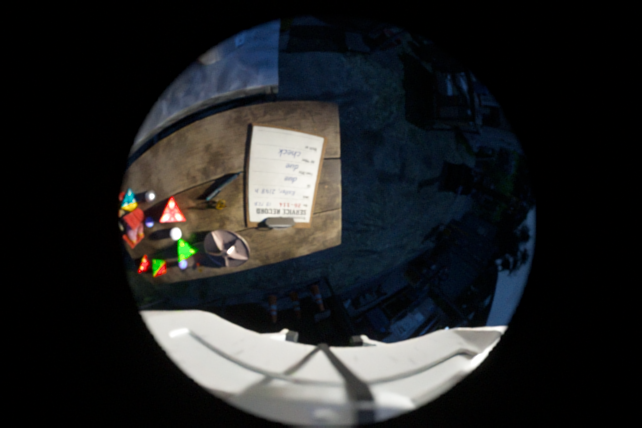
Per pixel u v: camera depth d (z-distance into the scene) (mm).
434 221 2886
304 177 378
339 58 624
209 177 266
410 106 1106
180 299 1093
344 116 983
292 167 350
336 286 2319
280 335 76
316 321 1921
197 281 1141
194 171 235
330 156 379
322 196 437
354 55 619
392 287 4031
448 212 3220
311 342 1921
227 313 1632
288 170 349
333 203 467
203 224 311
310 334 2089
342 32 396
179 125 445
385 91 932
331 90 812
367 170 1364
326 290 2250
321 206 455
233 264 401
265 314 2003
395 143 1317
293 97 757
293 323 2286
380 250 2282
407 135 1316
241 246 384
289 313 2261
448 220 3593
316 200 436
